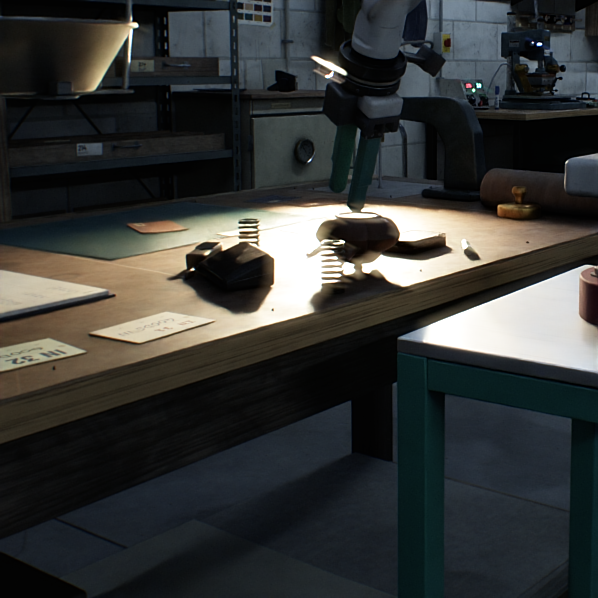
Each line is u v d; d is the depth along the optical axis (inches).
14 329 40.60
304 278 50.54
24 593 49.85
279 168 164.81
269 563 70.52
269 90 175.57
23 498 36.25
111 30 37.95
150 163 145.18
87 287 46.66
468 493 84.70
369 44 40.64
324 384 48.87
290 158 166.68
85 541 96.07
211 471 112.60
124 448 39.65
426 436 41.98
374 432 93.29
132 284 48.83
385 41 40.53
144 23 163.02
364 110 41.61
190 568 69.72
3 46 34.96
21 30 34.92
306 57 193.55
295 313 43.59
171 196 168.55
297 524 78.76
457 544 75.77
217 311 43.80
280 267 53.14
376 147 43.23
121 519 100.71
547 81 232.23
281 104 165.05
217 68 155.91
